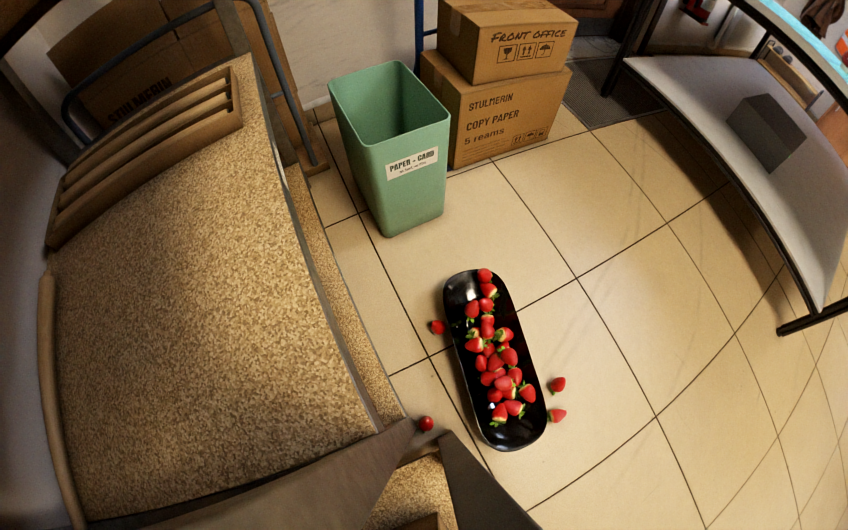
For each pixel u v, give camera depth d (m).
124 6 0.332
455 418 0.726
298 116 0.772
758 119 0.753
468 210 0.945
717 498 0.600
